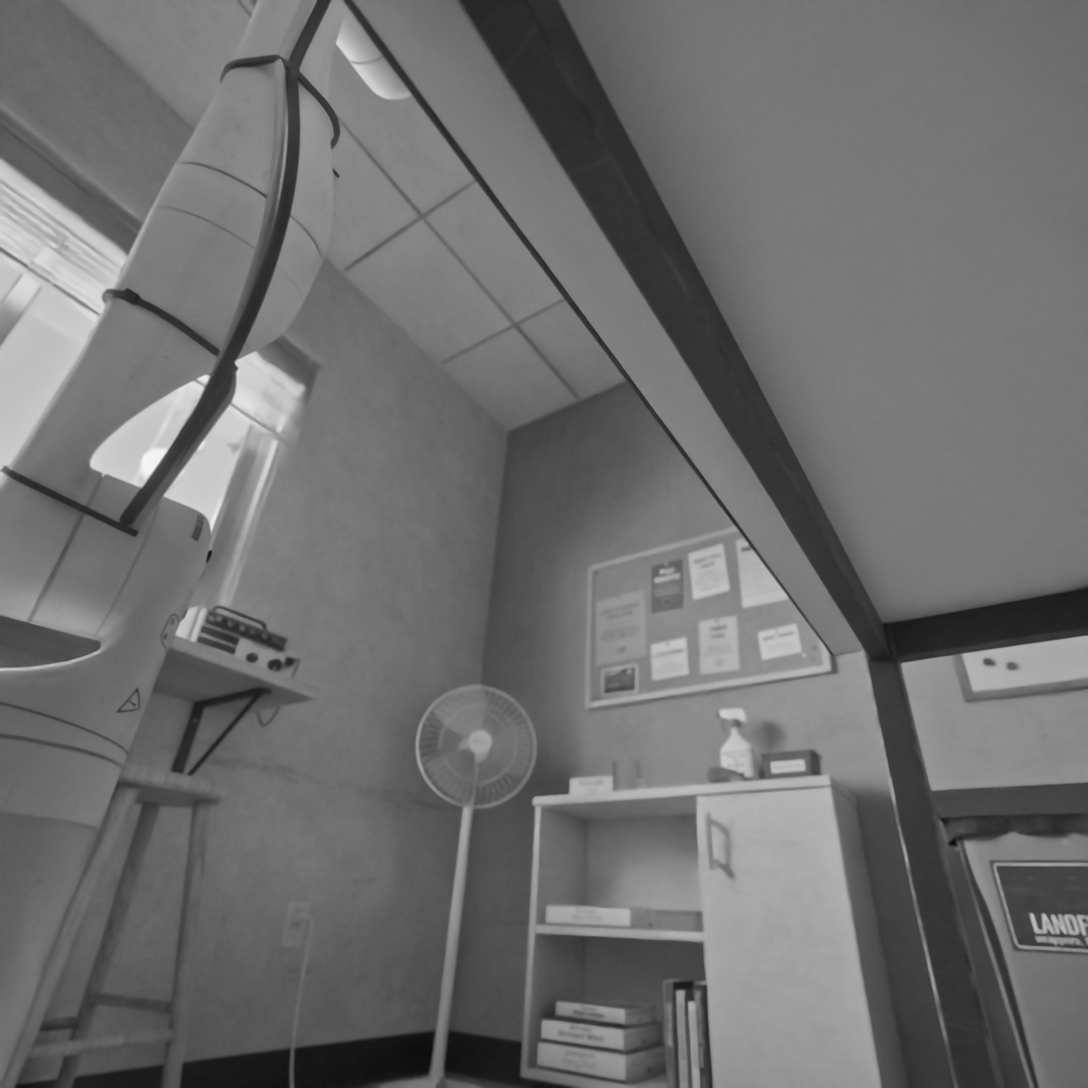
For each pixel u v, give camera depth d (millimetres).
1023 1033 1150
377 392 2742
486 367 3168
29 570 325
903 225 309
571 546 2910
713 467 474
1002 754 1701
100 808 319
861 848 1740
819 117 270
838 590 544
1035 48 248
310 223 392
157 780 1271
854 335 366
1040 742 1669
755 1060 1449
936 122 270
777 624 2195
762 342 373
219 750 1806
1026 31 243
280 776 1940
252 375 2186
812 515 453
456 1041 2162
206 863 1703
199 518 388
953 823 1319
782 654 2138
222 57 2071
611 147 250
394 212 2494
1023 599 628
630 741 2314
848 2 237
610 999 1949
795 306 351
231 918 1722
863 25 243
